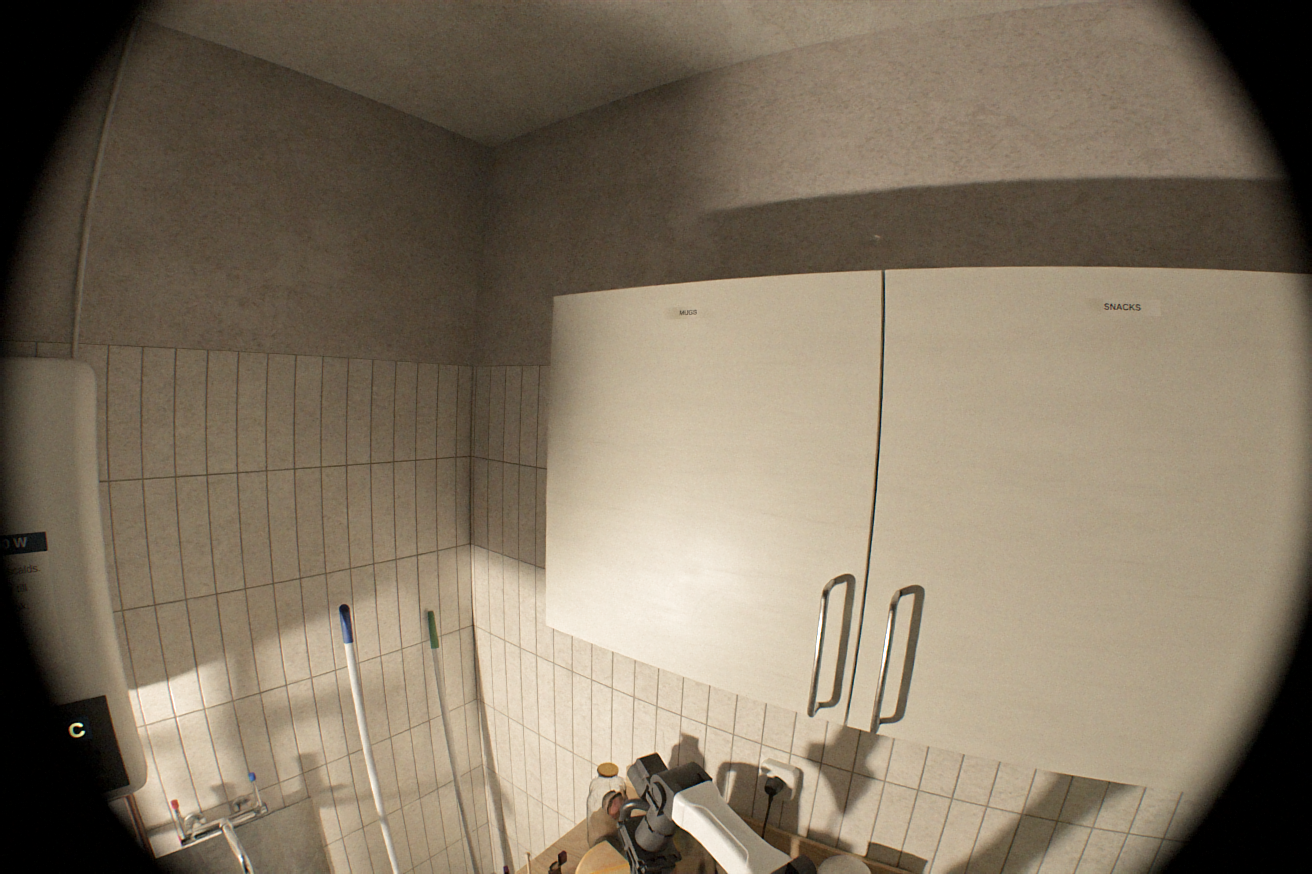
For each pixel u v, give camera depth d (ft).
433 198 4.484
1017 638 1.712
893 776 2.890
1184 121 1.965
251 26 2.620
